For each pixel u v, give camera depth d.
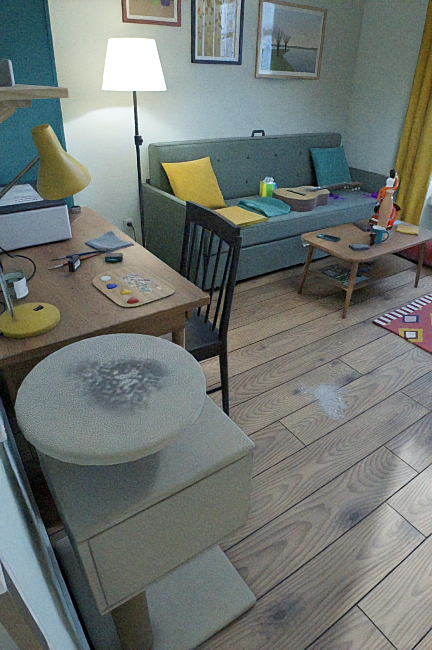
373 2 3.360
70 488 0.692
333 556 1.304
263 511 1.442
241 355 2.238
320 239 2.606
